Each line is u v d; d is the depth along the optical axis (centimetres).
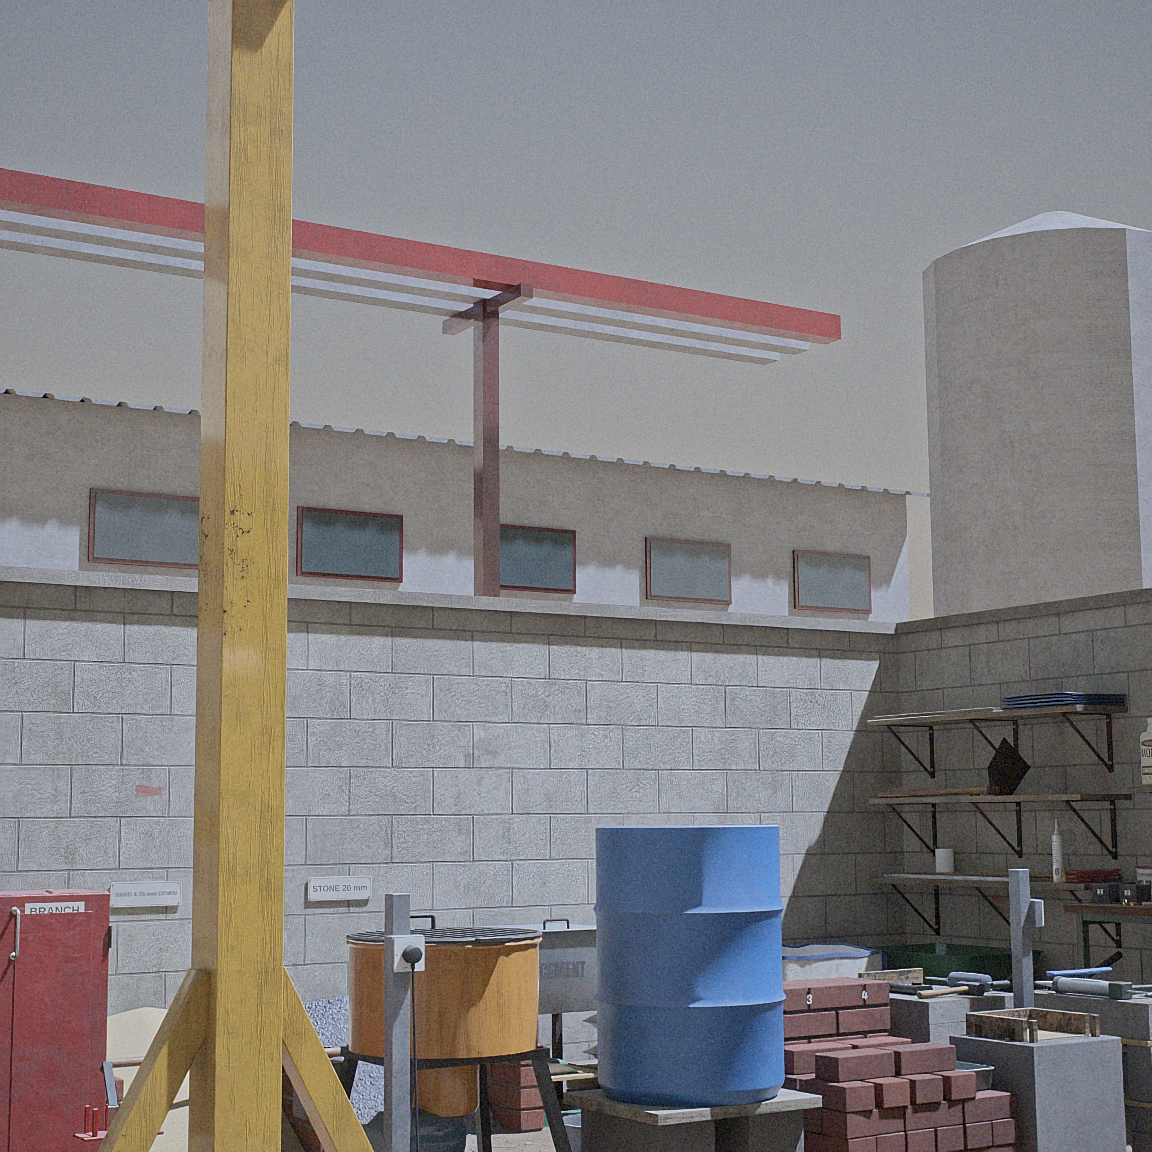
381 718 829.4
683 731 916.1
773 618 950.3
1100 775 872.9
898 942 973.9
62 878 746.1
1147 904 765.4
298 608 814.1
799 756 952.9
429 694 843.6
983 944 930.1
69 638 758.7
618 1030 535.5
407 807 831.3
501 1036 509.8
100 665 764.3
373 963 513.0
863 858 967.8
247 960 261.4
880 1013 631.9
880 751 982.2
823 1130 553.3
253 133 276.5
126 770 765.1
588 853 878.9
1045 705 862.6
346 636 824.9
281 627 269.9
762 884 539.9
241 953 261.0
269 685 267.8
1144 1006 613.4
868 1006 630.4
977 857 937.4
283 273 276.5
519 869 858.1
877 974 663.0
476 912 843.7
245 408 270.8
